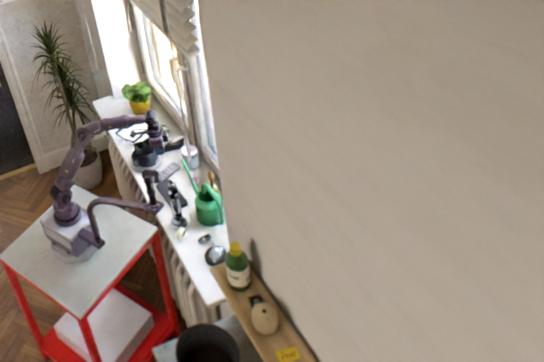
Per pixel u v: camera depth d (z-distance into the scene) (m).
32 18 3.730
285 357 1.584
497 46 0.675
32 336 3.115
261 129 1.443
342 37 0.973
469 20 0.702
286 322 1.672
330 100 1.077
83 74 4.028
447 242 0.881
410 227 0.962
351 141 1.053
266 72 1.306
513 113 0.684
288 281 1.612
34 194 4.113
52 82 3.709
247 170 1.639
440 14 0.744
